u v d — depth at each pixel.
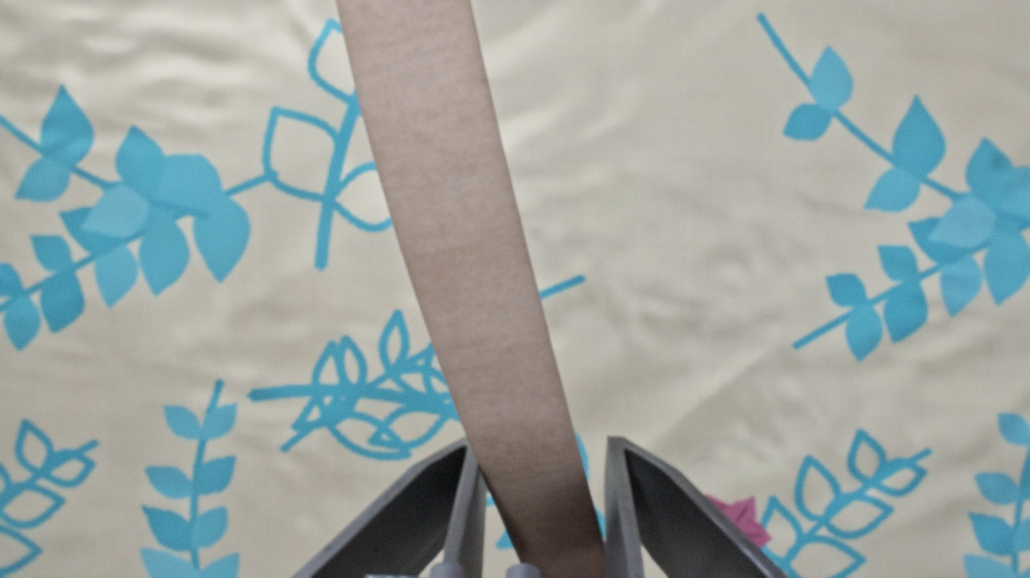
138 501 0.337
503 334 0.116
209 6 0.325
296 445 0.336
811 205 0.331
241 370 0.334
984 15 0.327
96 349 0.333
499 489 0.133
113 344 0.333
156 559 0.338
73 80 0.326
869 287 0.333
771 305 0.333
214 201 0.330
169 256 0.331
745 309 0.333
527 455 0.127
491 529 0.338
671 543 0.133
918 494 0.338
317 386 0.334
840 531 0.339
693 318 0.334
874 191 0.331
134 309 0.332
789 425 0.336
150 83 0.327
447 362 0.119
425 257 0.111
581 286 0.333
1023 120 0.330
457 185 0.107
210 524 0.337
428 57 0.104
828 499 0.338
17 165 0.328
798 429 0.337
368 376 0.334
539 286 0.332
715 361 0.335
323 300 0.332
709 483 0.338
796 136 0.330
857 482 0.338
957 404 0.336
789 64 0.328
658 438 0.336
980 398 0.336
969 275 0.333
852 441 0.337
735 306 0.333
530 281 0.113
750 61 0.328
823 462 0.337
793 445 0.337
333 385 0.334
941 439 0.337
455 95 0.104
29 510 0.337
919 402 0.336
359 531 0.119
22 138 0.328
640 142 0.329
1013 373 0.336
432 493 0.134
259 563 0.338
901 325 0.334
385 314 0.333
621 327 0.334
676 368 0.335
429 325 0.117
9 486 0.336
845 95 0.329
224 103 0.327
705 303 0.333
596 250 0.332
